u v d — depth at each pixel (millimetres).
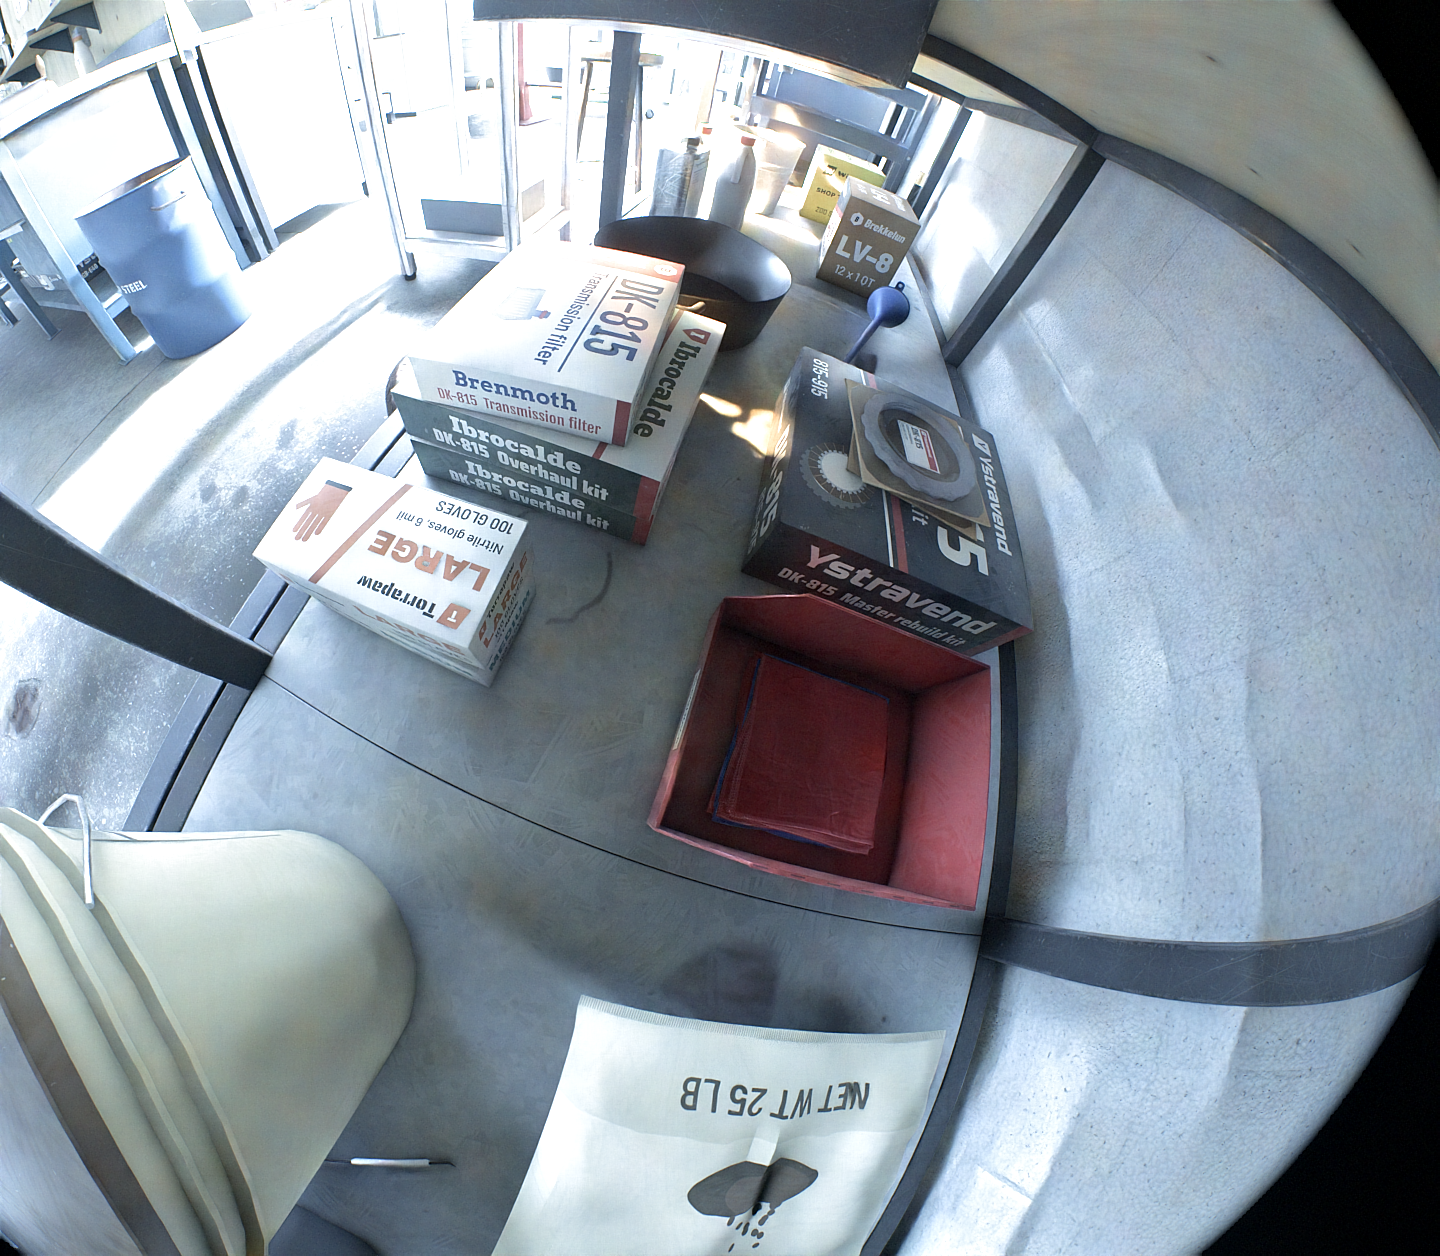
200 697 387
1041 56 222
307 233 1391
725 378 721
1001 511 475
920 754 408
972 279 925
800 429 496
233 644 360
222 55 651
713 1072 228
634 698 447
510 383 376
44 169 412
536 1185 163
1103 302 457
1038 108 380
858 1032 281
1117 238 407
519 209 933
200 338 943
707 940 334
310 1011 150
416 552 342
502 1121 228
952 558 425
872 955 324
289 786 362
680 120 2156
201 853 187
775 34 289
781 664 450
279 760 372
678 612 500
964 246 985
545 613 485
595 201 1622
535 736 419
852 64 287
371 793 372
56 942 59
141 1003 72
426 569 336
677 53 3318
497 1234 149
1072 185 447
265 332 1023
